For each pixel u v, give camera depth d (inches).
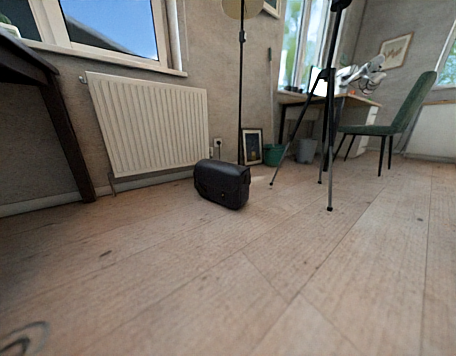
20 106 27.22
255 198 36.96
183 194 38.91
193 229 26.09
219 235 24.71
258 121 64.66
